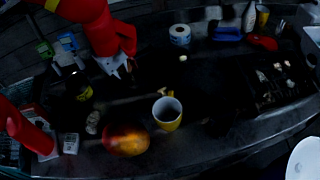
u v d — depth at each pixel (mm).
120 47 425
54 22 848
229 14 901
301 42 670
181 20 901
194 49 801
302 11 667
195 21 917
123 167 529
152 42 863
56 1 223
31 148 477
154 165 525
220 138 548
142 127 513
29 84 888
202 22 921
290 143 1207
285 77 641
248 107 597
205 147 539
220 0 807
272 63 695
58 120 658
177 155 536
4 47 842
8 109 378
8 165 587
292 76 638
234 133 550
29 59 994
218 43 792
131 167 528
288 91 599
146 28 907
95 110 672
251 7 723
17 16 723
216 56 761
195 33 869
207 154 524
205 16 898
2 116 335
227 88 658
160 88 656
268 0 939
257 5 818
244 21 789
